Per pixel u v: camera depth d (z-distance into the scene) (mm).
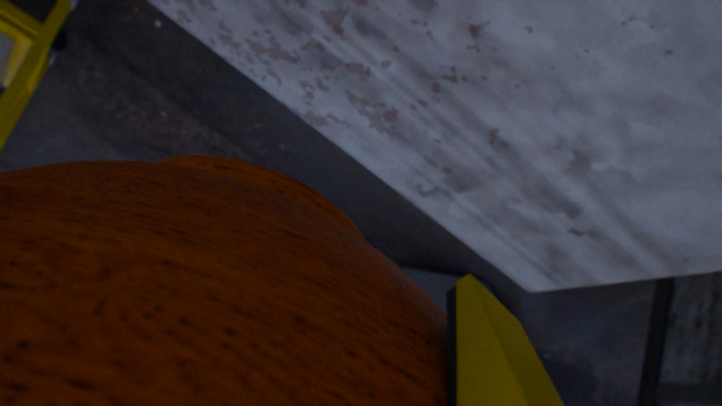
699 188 334
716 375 1103
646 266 410
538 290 488
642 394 1179
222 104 2164
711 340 1136
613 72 292
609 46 281
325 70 364
